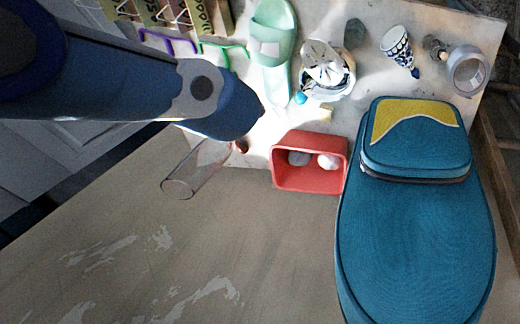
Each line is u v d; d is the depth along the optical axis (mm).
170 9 391
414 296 259
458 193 379
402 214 334
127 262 466
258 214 592
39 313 391
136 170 618
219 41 460
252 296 464
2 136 790
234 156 618
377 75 524
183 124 62
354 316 269
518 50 462
